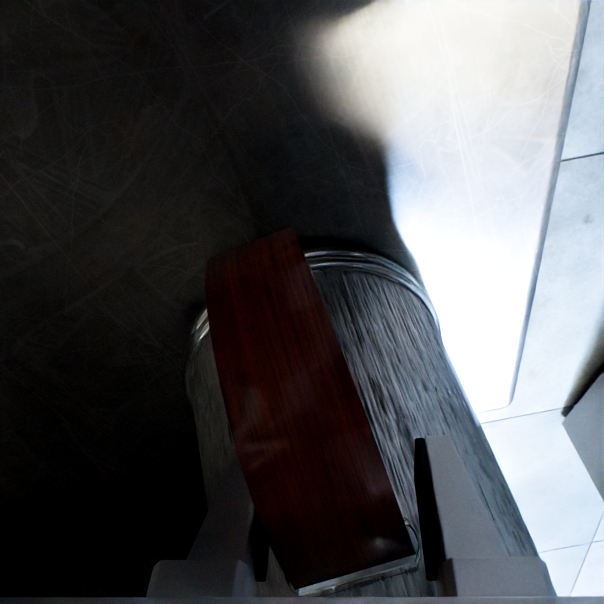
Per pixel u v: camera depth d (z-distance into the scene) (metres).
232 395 0.144
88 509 0.344
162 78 0.196
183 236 0.233
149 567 0.321
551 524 2.015
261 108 0.206
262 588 0.184
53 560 0.330
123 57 0.191
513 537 0.183
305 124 0.210
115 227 0.228
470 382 0.298
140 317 0.255
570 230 1.298
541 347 1.505
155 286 0.246
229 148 0.213
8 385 0.270
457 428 0.201
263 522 0.145
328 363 0.140
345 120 0.211
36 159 0.209
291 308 0.147
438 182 0.229
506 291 0.265
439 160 0.224
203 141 0.211
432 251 0.248
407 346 0.217
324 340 0.142
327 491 0.141
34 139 0.204
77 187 0.216
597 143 1.177
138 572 0.320
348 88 0.204
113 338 0.260
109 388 0.277
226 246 0.238
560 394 1.620
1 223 0.222
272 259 0.157
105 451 0.302
